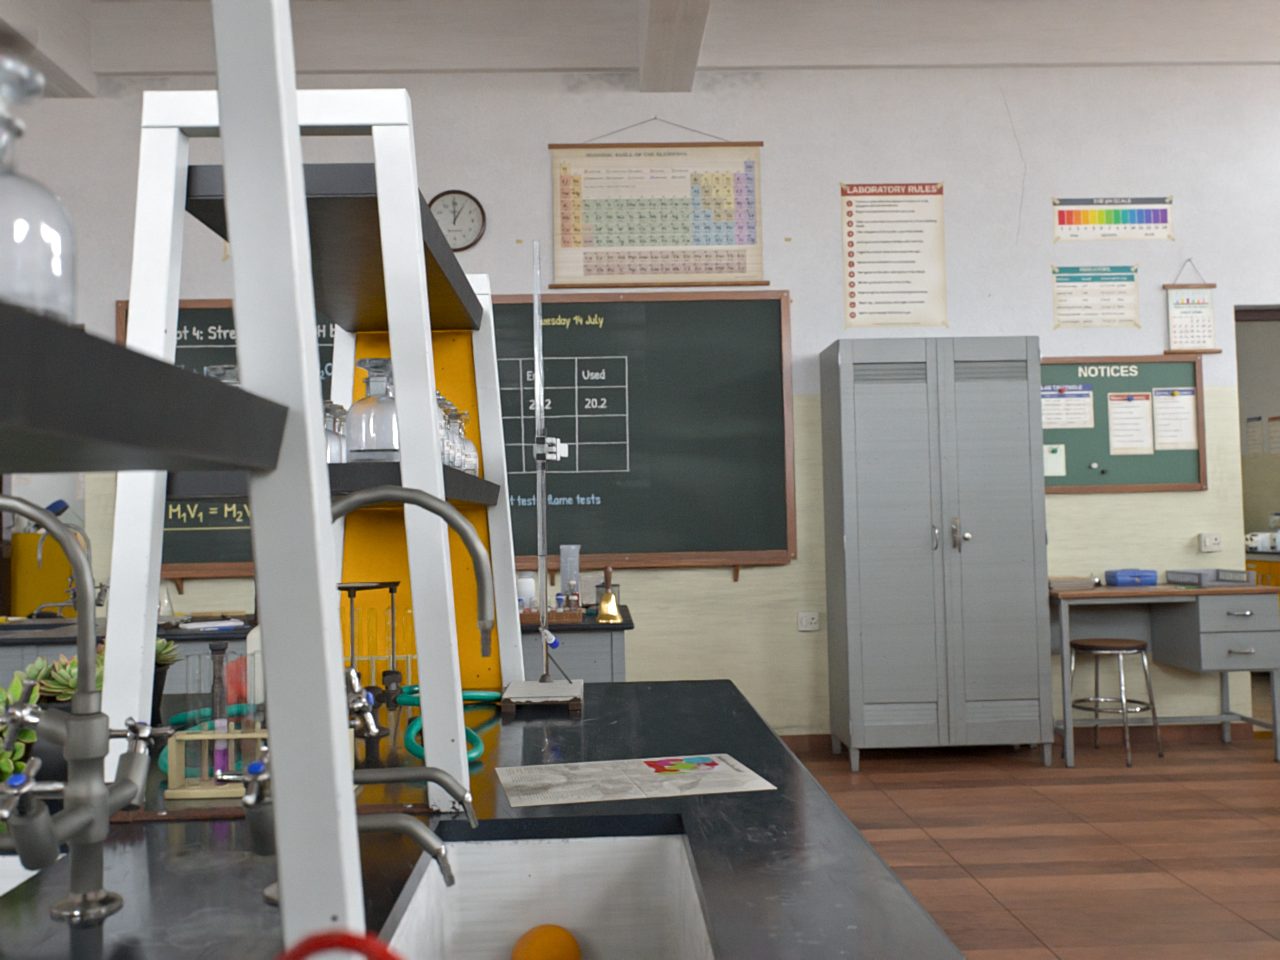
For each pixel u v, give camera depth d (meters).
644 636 5.684
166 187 1.285
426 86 5.770
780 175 5.805
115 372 0.459
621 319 5.736
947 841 4.089
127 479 1.270
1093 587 5.450
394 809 1.269
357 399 2.253
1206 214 5.864
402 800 1.327
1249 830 4.147
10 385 0.382
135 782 1.059
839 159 5.818
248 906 0.966
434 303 1.977
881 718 5.235
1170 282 5.843
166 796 1.357
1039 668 5.263
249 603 5.632
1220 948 3.042
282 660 0.705
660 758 1.525
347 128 1.305
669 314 5.744
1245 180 5.878
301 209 0.741
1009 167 5.843
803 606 5.714
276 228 0.716
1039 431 5.311
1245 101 5.896
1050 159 5.851
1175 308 5.825
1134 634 5.707
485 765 1.509
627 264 5.744
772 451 5.730
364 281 1.788
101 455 0.548
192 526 5.627
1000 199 5.834
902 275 5.801
